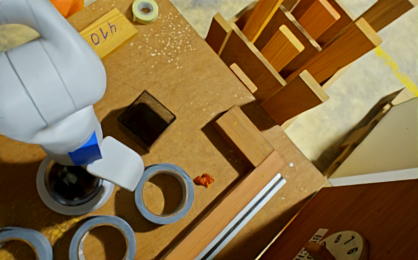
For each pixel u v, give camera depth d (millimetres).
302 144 1746
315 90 626
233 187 679
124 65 706
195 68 739
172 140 689
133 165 472
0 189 602
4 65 255
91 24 691
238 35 1129
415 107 1509
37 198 611
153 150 676
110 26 698
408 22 2104
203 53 752
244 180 666
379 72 1963
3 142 621
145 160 668
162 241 639
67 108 282
